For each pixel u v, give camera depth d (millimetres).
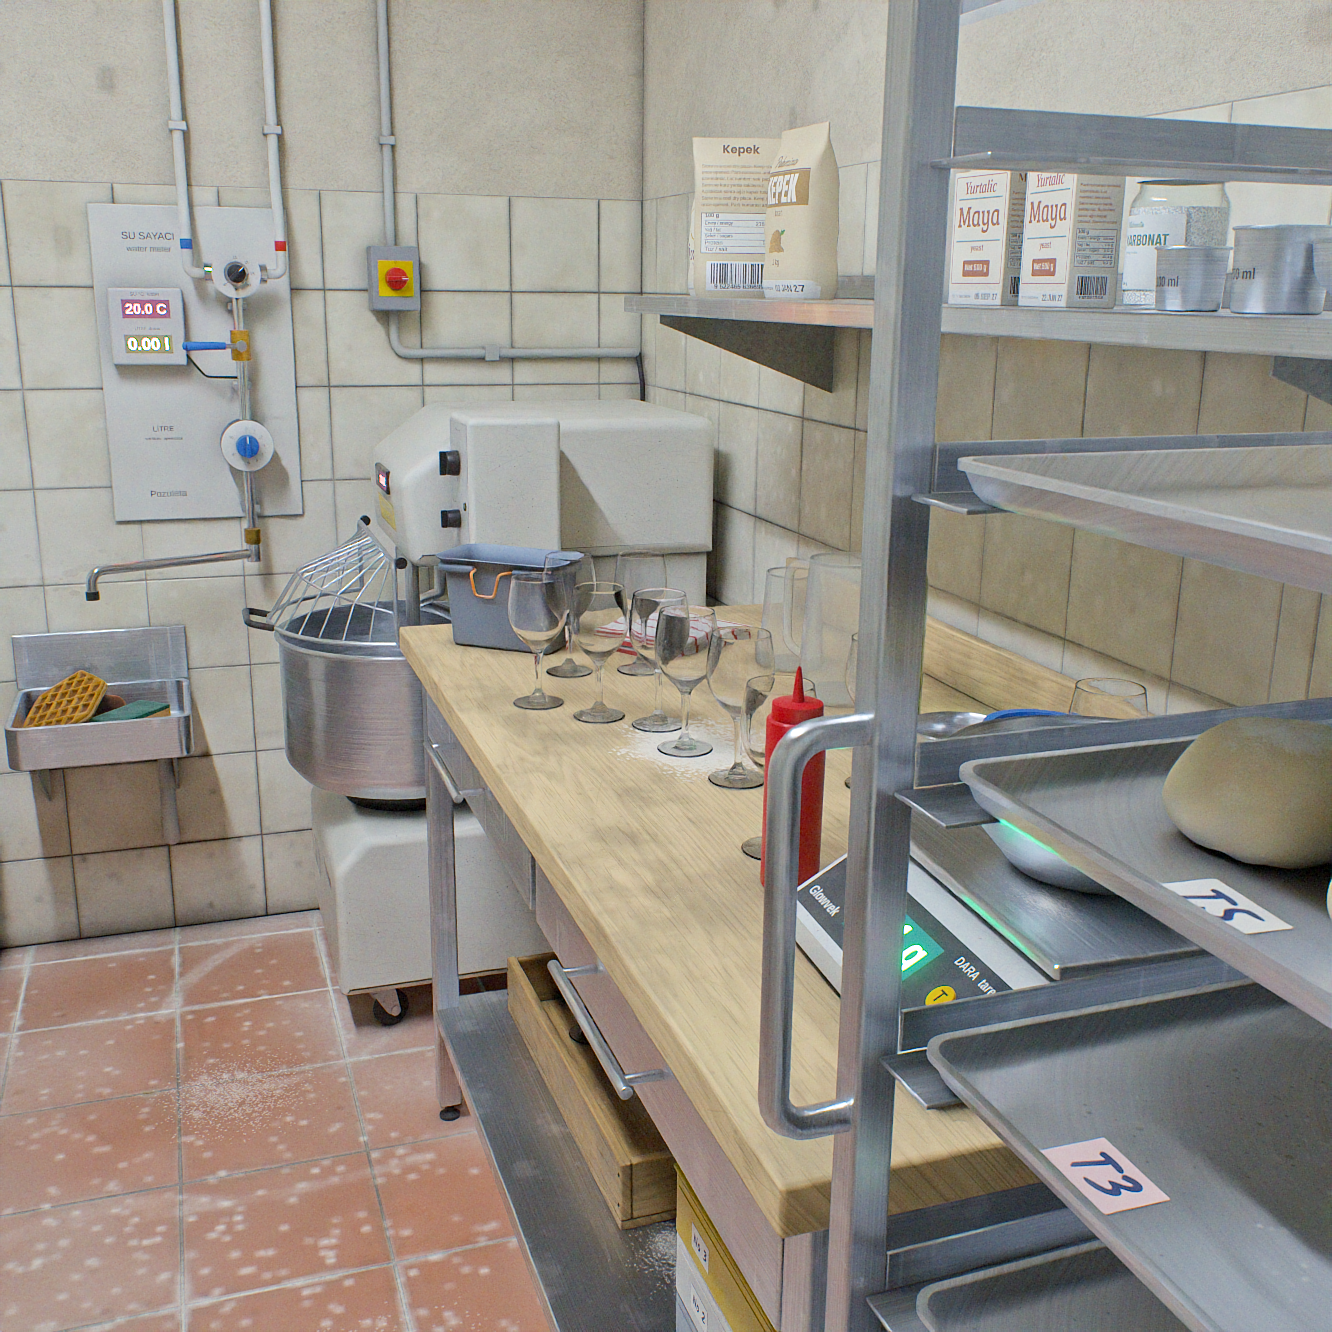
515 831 1684
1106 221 1273
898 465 667
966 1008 764
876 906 727
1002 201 1380
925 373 660
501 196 3037
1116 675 1651
